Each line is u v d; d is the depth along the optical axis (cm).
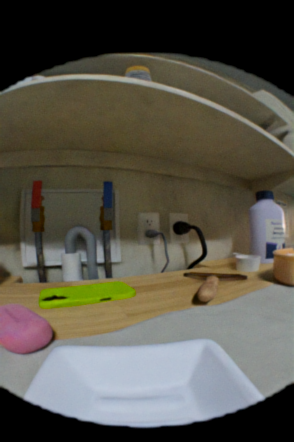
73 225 42.2
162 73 27.9
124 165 45.2
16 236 37.2
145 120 28.7
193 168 54.0
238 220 65.3
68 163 39.5
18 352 8.6
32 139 30.3
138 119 28.2
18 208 37.1
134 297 25.8
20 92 11.5
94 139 35.8
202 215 57.9
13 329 9.7
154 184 50.9
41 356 9.6
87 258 39.5
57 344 11.9
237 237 65.2
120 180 47.0
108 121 28.3
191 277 35.1
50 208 39.8
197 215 57.1
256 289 25.1
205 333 14.1
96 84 15.7
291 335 10.1
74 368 6.0
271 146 33.6
